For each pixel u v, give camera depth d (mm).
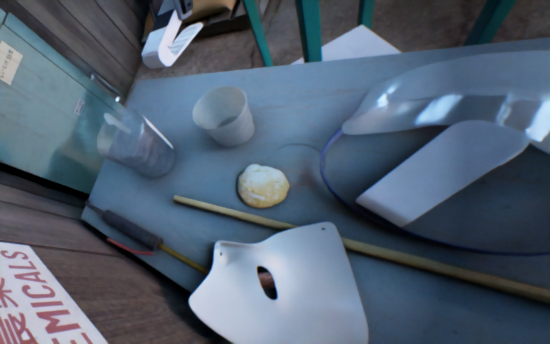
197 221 385
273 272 282
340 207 273
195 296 296
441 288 212
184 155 440
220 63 1364
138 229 434
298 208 299
